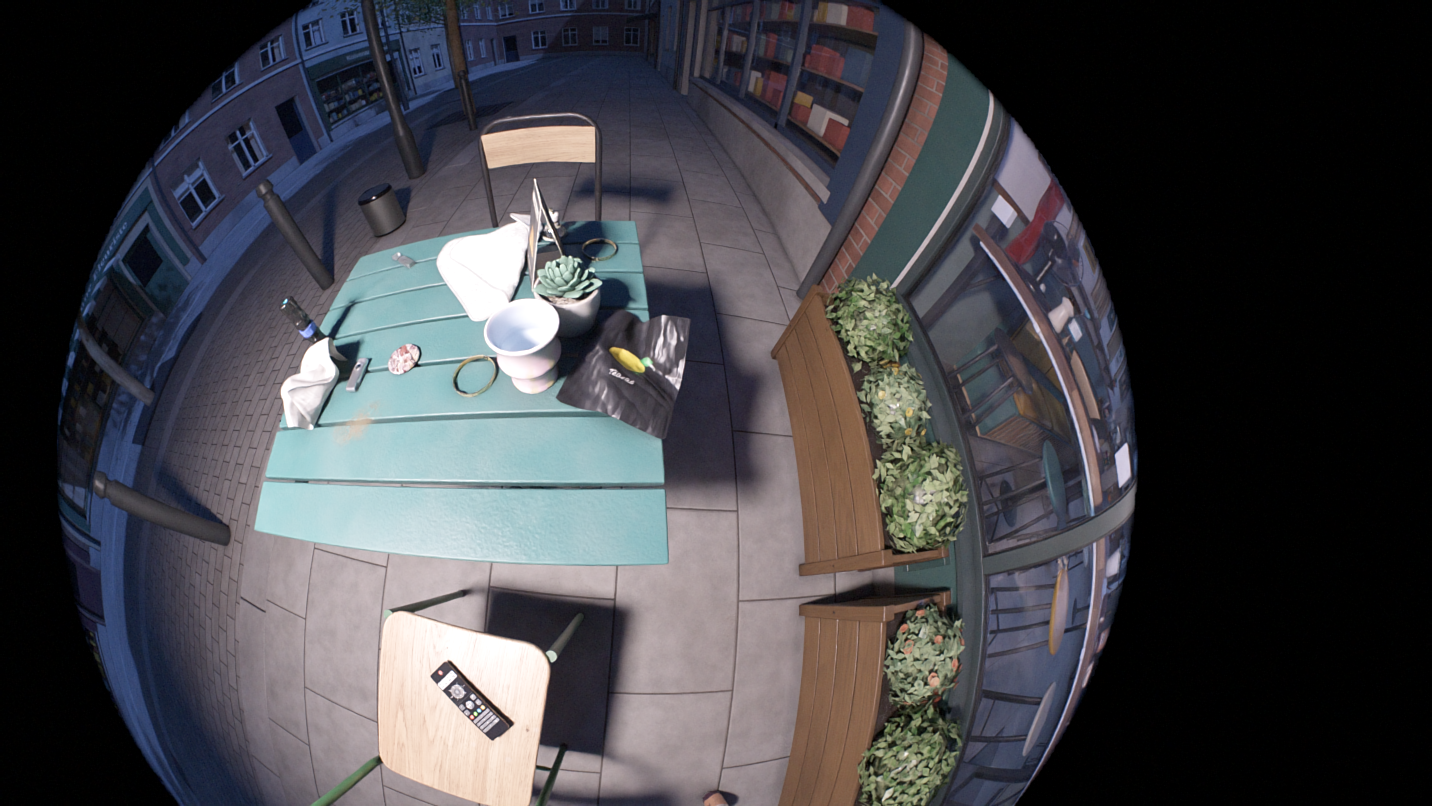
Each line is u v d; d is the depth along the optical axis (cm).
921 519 52.0
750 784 71.7
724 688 86.0
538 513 34.2
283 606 92.0
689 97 315.2
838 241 102.6
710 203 176.9
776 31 107.9
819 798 49.0
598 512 34.2
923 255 64.2
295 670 82.8
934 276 81.1
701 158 212.7
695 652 90.8
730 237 161.1
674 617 95.0
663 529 33.5
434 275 48.4
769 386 123.4
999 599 81.9
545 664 51.5
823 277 129.0
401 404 39.2
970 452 58.9
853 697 56.9
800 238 140.0
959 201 38.1
